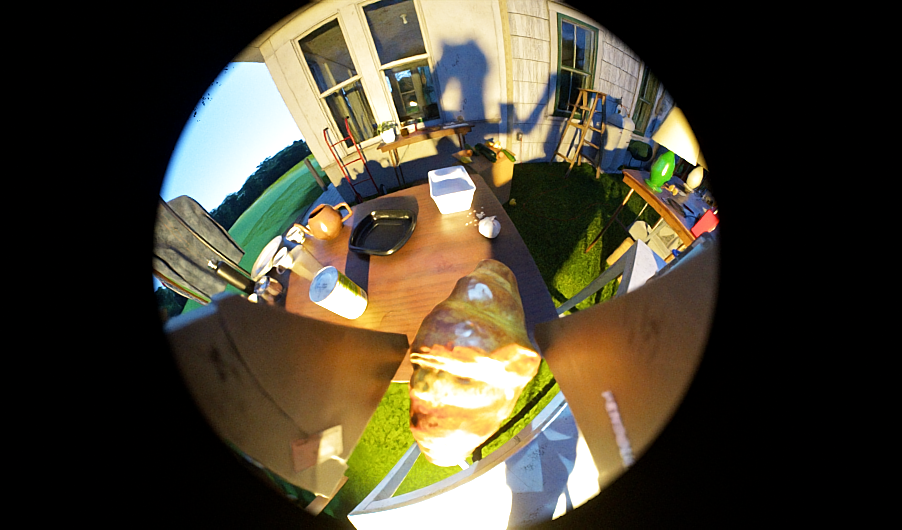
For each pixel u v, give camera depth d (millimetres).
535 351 62
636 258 196
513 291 96
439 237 385
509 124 1534
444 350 65
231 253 553
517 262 303
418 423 54
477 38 683
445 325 76
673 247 594
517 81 1069
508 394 55
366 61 802
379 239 427
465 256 338
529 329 226
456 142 1731
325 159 1611
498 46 739
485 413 50
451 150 1818
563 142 1649
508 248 327
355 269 381
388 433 584
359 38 575
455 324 73
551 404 148
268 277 364
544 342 62
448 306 87
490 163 1061
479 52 816
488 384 55
